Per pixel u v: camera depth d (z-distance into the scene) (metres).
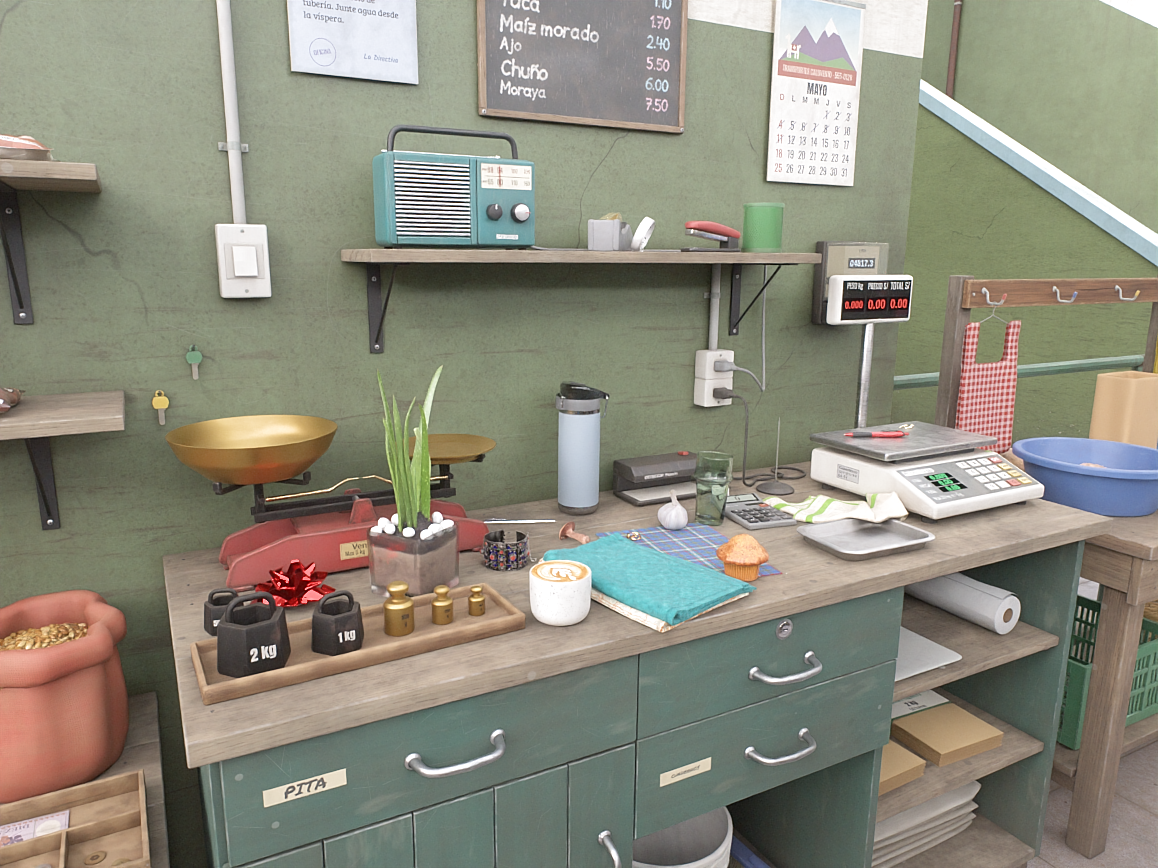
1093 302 2.294
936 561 1.361
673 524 1.480
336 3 1.327
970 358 2.025
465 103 1.467
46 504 1.248
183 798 1.464
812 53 1.792
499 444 1.626
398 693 0.941
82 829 1.029
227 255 1.298
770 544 1.434
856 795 1.484
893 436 1.747
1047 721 1.709
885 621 1.349
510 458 1.643
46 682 1.080
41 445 1.255
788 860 1.669
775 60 1.749
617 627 1.109
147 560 1.362
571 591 1.090
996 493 1.599
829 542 1.441
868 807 1.460
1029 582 1.716
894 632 1.366
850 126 1.880
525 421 1.643
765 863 1.717
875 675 1.364
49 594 1.247
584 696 1.086
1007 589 1.762
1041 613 1.699
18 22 1.151
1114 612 1.785
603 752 1.123
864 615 1.322
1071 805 1.913
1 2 1.138
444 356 1.538
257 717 0.888
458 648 1.047
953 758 1.646
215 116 1.287
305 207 1.374
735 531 1.503
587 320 1.667
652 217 1.693
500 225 1.371
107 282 1.260
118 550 1.338
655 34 1.606
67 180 1.030
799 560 1.359
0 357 1.214
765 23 1.733
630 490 1.716
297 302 1.396
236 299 1.351
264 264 1.327
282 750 0.904
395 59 1.385
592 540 1.450
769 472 1.920
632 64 1.595
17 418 1.067
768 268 1.861
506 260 1.345
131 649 1.376
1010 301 2.124
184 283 1.310
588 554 1.293
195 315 1.326
